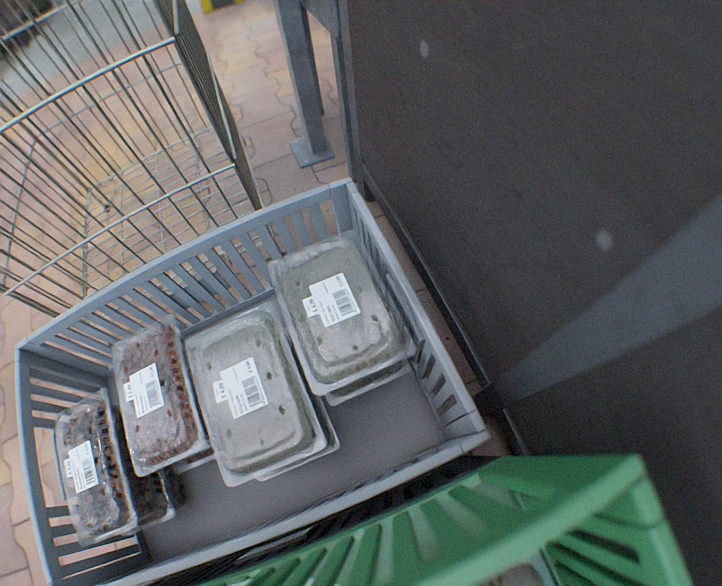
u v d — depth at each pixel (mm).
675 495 182
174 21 221
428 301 618
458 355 591
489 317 367
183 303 493
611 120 126
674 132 101
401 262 640
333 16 345
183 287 462
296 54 470
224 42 933
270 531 300
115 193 690
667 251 133
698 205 108
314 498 500
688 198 111
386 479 321
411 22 216
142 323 586
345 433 531
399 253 646
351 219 502
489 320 371
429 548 298
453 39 188
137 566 407
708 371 135
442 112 256
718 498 147
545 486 163
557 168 176
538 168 191
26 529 446
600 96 123
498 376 413
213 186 692
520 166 206
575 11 105
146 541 458
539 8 119
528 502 277
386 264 405
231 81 835
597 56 111
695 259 120
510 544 118
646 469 206
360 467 517
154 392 365
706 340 131
